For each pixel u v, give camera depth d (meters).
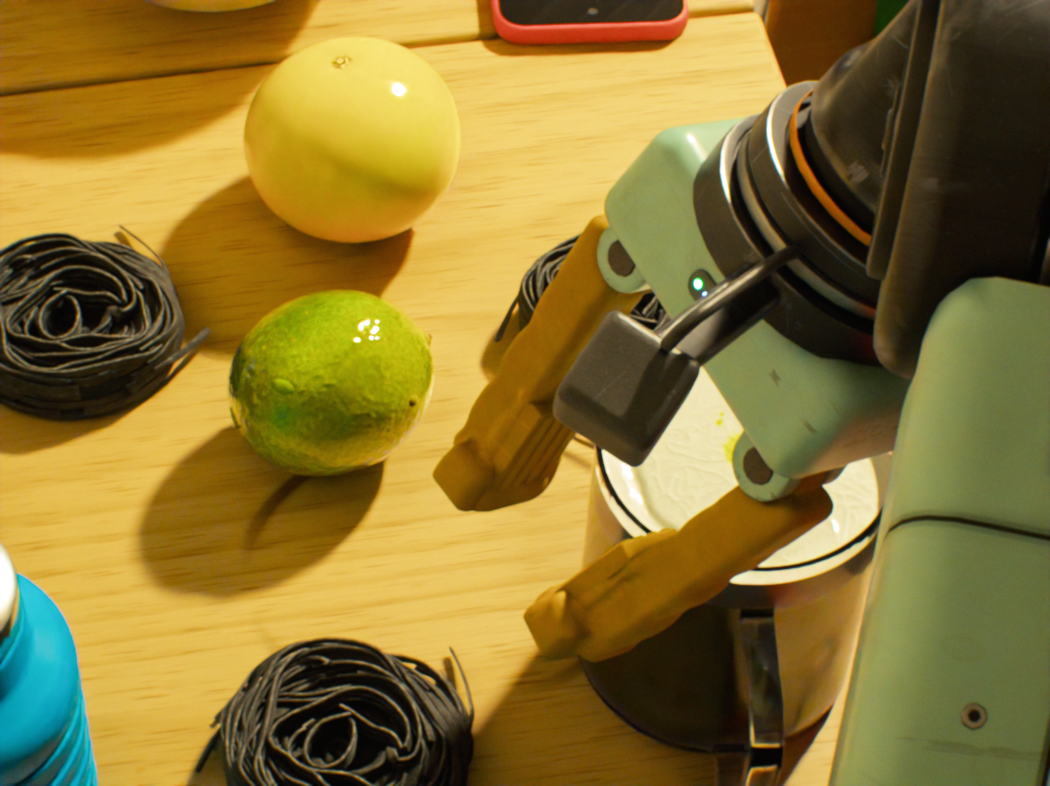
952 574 0.370
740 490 0.683
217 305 0.935
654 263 0.670
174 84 0.999
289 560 0.873
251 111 0.928
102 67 1.003
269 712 0.813
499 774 0.828
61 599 0.860
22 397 0.895
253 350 0.861
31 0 1.023
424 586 0.869
